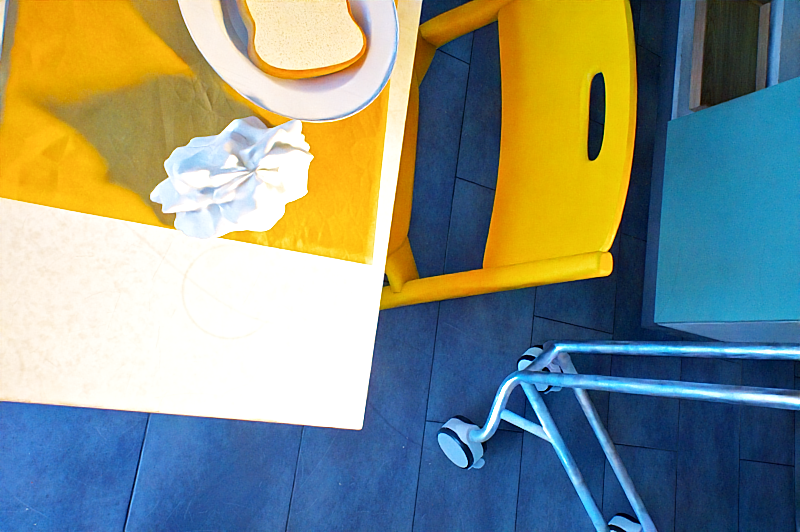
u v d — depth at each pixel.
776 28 1.699
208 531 1.215
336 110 0.565
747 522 2.063
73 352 0.460
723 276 1.636
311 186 0.565
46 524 1.087
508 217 0.850
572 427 1.718
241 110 0.538
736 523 2.035
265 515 1.273
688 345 1.088
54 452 1.100
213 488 1.226
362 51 0.579
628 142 0.744
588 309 1.790
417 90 1.002
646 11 2.029
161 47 0.510
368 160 0.598
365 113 0.599
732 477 2.047
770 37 2.149
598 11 0.789
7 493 1.064
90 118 0.479
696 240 1.723
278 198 0.515
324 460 1.345
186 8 0.504
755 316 1.546
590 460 1.741
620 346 1.205
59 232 0.462
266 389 0.529
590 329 1.787
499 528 1.564
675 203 1.804
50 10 0.473
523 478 1.616
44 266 0.456
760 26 2.131
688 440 1.956
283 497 1.294
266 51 0.531
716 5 2.022
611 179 0.746
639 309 1.898
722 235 1.662
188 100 0.517
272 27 0.536
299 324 0.548
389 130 0.613
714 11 2.015
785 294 1.498
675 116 1.894
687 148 1.810
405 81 0.628
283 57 0.538
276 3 0.539
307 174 0.564
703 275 1.684
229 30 0.528
